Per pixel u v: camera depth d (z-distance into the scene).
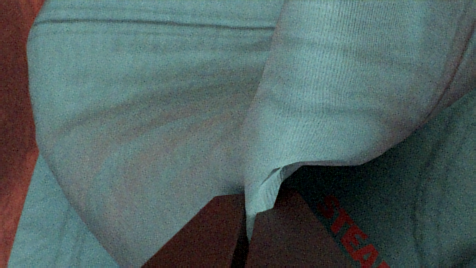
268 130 0.126
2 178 0.343
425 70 0.140
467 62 0.155
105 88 0.310
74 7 0.330
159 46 0.324
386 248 0.319
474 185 0.320
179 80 0.304
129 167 0.215
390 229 0.320
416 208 0.320
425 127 0.330
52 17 0.329
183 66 0.314
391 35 0.131
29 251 0.338
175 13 0.333
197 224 0.121
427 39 0.138
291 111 0.124
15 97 0.345
